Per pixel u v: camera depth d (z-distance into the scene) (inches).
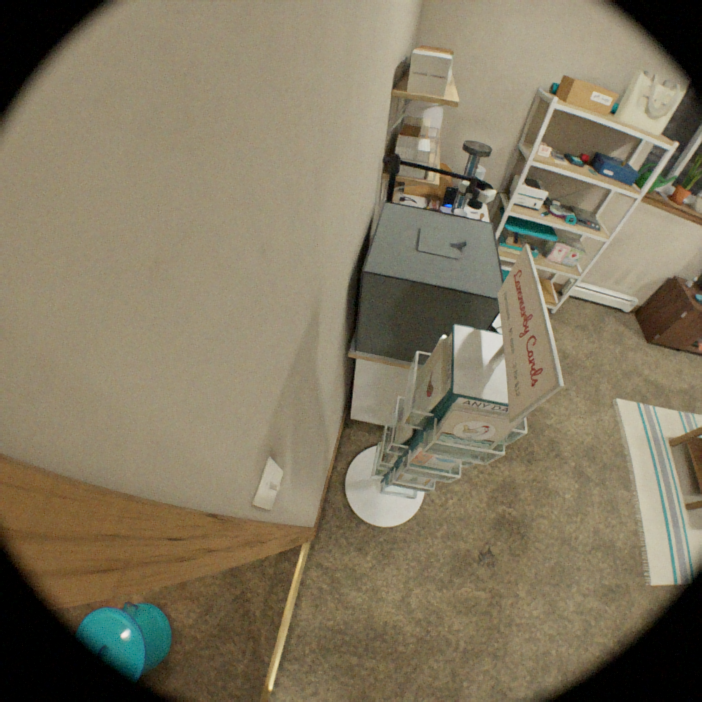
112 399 4.93
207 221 6.83
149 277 5.39
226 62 5.62
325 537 52.26
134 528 5.11
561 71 51.25
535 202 68.44
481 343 18.92
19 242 2.83
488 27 48.74
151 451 6.25
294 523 28.73
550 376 11.11
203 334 7.75
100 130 3.49
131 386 5.40
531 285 14.36
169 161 5.08
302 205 13.19
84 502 3.86
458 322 33.80
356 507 55.34
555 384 10.65
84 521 3.85
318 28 9.43
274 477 17.12
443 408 18.28
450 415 17.73
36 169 2.78
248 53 6.23
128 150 4.10
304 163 12.12
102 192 3.88
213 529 8.95
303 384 21.10
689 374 80.41
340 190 19.67
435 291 30.83
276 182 10.01
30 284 3.10
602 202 70.88
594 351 83.96
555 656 38.79
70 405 4.01
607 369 79.98
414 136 42.89
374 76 21.51
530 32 47.23
